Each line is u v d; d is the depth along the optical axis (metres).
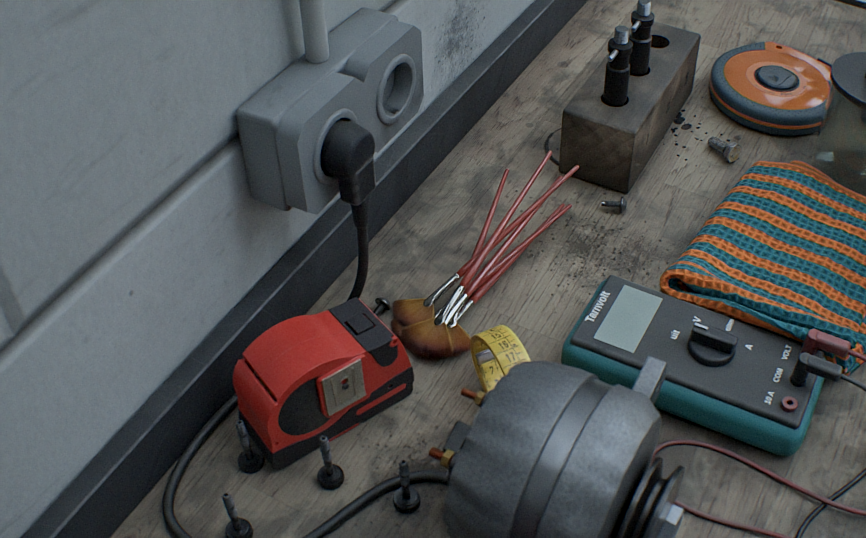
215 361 0.645
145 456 0.605
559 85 0.952
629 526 0.503
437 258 0.778
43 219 0.486
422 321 0.711
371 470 0.634
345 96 0.619
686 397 0.634
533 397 0.517
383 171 0.781
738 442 0.638
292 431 0.618
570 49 1.001
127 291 0.569
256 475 0.633
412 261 0.777
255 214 0.667
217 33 0.563
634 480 0.514
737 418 0.620
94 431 0.582
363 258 0.684
